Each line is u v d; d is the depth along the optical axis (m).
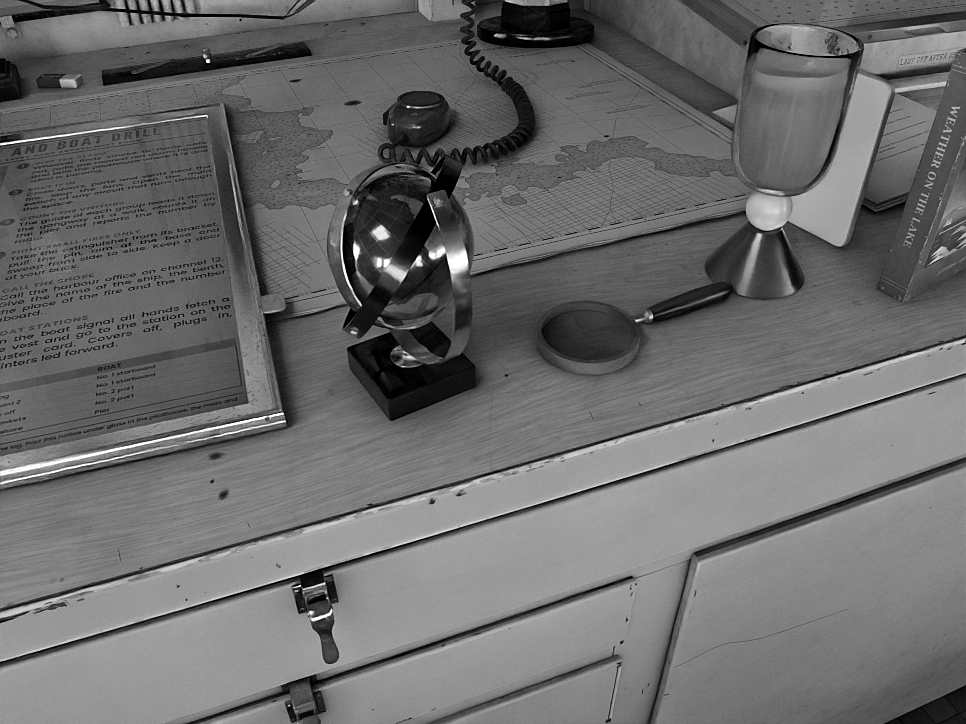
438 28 1.337
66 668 0.558
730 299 0.715
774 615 0.915
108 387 0.609
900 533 0.909
